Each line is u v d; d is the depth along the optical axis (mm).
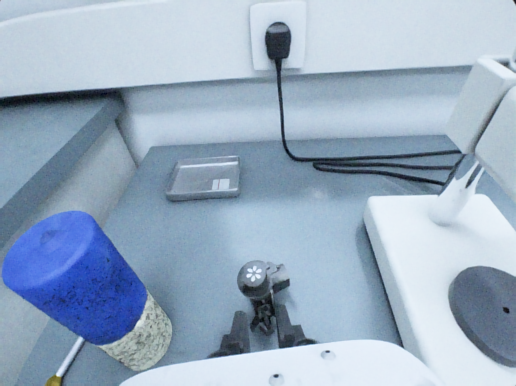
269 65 382
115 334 198
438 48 363
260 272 249
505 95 176
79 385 250
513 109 167
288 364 71
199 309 294
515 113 166
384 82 448
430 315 222
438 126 498
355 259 322
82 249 154
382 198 324
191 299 303
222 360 78
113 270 180
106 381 250
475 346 203
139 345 225
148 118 522
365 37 360
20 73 420
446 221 281
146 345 233
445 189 267
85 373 257
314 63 387
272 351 79
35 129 391
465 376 190
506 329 198
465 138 214
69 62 405
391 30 352
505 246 262
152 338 237
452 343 206
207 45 378
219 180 441
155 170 490
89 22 365
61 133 373
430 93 456
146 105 502
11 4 391
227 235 366
